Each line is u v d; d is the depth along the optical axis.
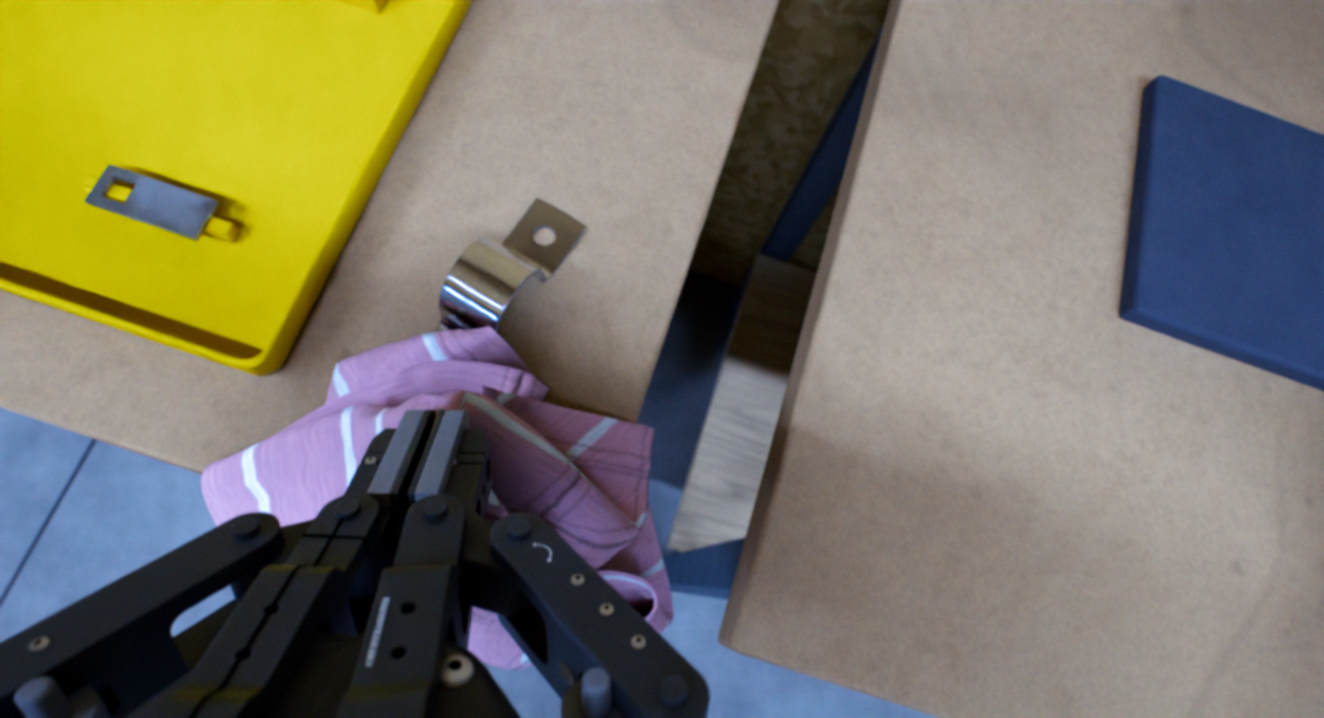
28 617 1.000
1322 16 0.379
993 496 0.277
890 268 0.300
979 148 0.324
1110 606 0.270
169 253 0.261
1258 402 0.304
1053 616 0.266
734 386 0.925
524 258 0.278
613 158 0.299
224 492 0.231
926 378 0.288
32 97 0.271
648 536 0.269
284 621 0.110
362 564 0.141
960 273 0.304
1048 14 0.354
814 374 0.282
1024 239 0.313
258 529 0.133
